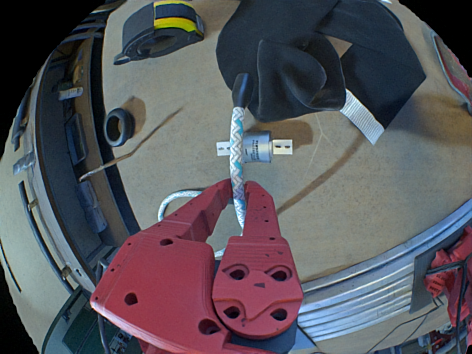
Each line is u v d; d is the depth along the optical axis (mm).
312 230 212
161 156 200
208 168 198
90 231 1224
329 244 217
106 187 995
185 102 167
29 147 413
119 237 1195
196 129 180
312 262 234
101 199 1056
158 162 205
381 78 118
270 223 78
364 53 109
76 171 994
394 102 125
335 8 85
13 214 399
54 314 636
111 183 1224
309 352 381
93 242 1245
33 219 547
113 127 183
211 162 195
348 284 206
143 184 223
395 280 184
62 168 914
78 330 2314
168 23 80
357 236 205
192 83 156
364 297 198
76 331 2261
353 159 166
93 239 1249
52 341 1436
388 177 165
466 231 113
